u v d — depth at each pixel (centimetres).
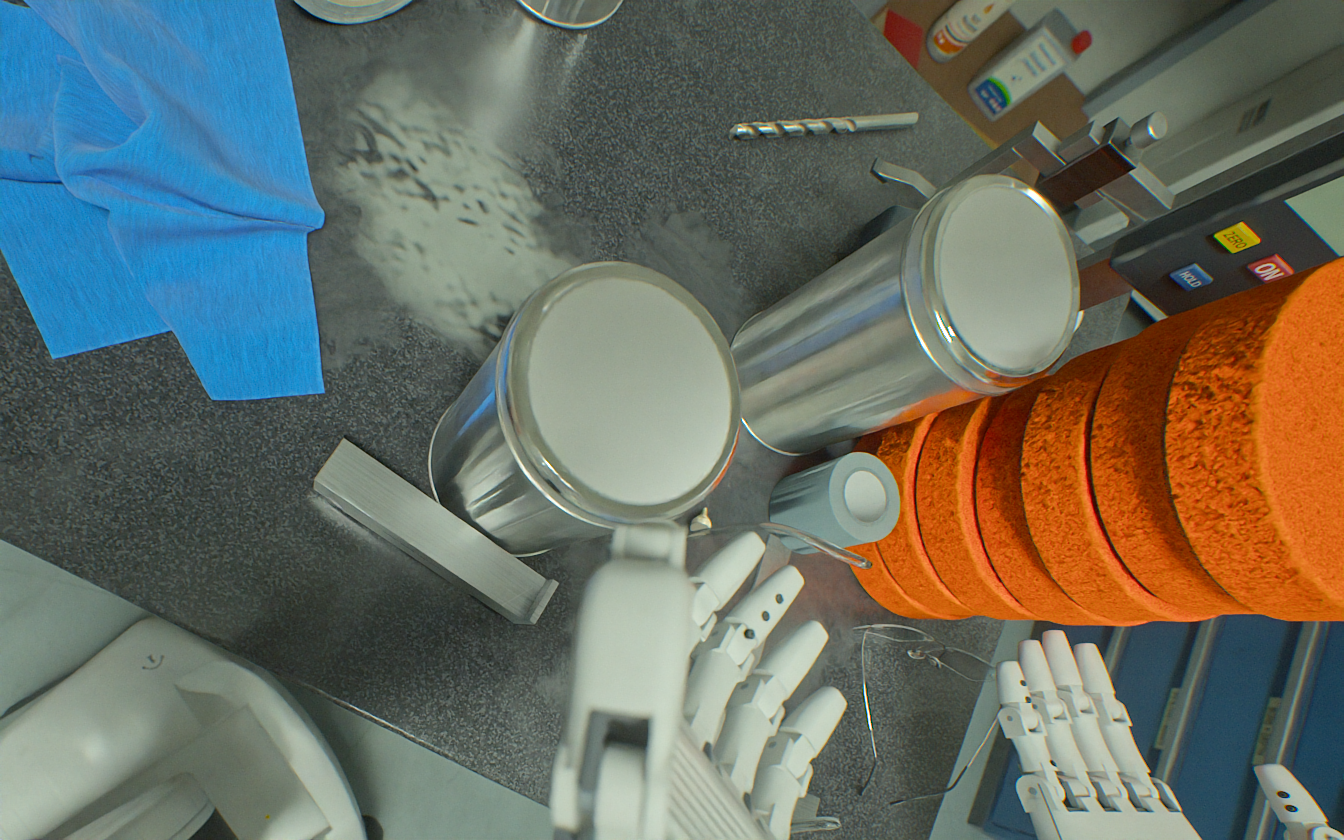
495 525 29.3
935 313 27.4
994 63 142.2
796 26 42.6
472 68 35.3
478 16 35.5
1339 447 24.9
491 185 35.4
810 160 42.7
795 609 41.1
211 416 30.5
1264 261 31.3
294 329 30.4
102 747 73.8
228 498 30.7
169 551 29.8
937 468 35.9
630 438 22.4
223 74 31.0
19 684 103.2
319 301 32.3
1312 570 24.3
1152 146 166.3
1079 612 33.5
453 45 35.0
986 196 28.4
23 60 28.4
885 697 43.2
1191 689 138.3
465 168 34.9
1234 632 139.0
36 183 28.4
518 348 21.1
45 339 28.4
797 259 42.1
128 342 29.5
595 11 36.7
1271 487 23.8
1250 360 24.3
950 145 46.8
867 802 42.4
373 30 33.6
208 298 29.9
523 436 21.2
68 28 27.1
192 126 27.9
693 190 39.7
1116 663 153.0
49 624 104.8
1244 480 24.2
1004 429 33.9
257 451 31.1
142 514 29.5
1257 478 23.9
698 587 19.8
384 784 121.1
